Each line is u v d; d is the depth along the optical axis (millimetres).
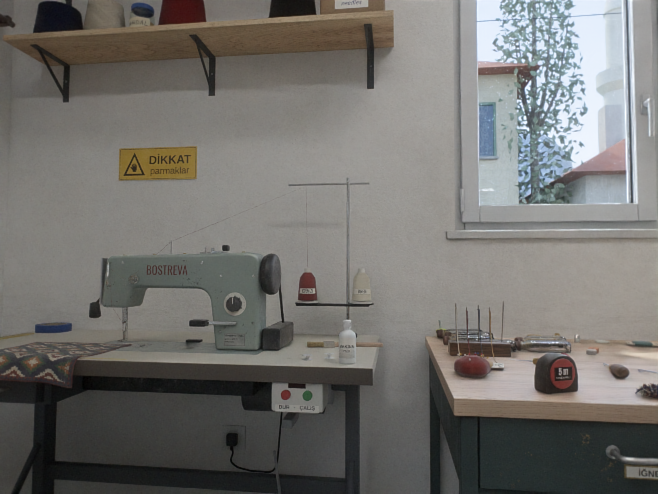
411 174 1661
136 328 1761
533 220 1720
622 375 981
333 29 1564
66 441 1774
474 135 1761
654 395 837
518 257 1602
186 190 1763
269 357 1217
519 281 1598
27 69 1871
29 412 1799
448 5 1673
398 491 1614
